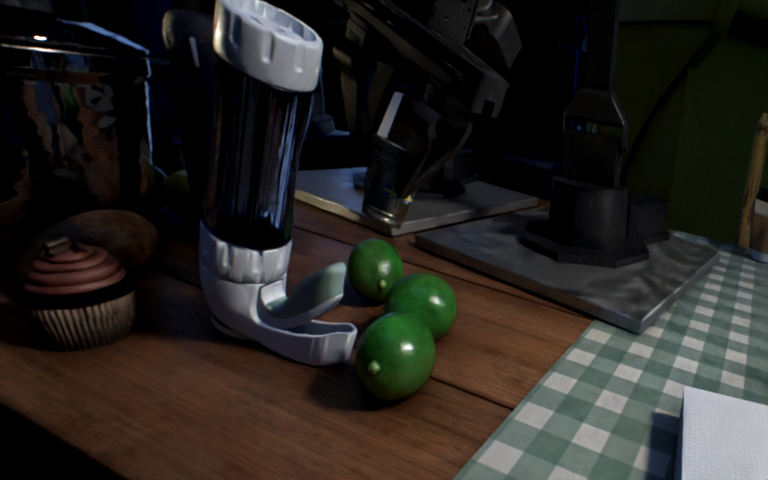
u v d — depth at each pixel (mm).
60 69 412
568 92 5045
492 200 898
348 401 340
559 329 494
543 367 422
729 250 896
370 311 468
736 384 443
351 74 356
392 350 319
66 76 417
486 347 439
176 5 511
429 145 349
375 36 357
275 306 371
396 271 473
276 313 368
